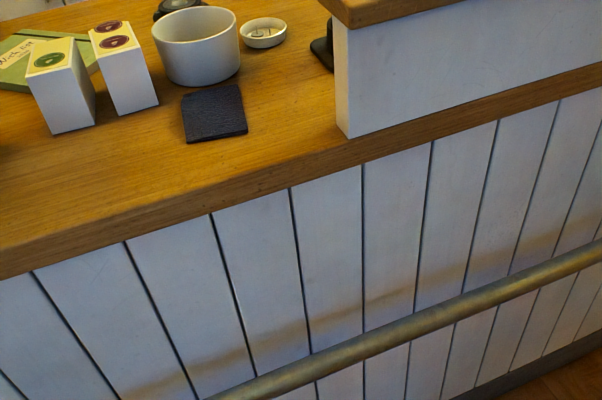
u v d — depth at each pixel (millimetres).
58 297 538
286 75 645
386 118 533
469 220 736
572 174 761
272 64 670
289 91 616
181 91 637
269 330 720
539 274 734
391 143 558
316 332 770
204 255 580
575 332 1182
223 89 621
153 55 719
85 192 505
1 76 684
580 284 1022
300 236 621
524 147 677
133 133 576
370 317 801
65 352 593
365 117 521
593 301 1110
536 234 831
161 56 631
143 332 622
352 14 424
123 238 501
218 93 614
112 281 552
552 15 530
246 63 678
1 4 1715
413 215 680
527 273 735
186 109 572
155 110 609
